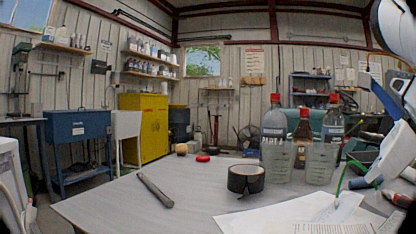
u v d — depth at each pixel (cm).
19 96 139.8
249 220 32.6
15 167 44.1
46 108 188.8
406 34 14.8
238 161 73.0
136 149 307.8
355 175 47.8
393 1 16.4
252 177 44.4
